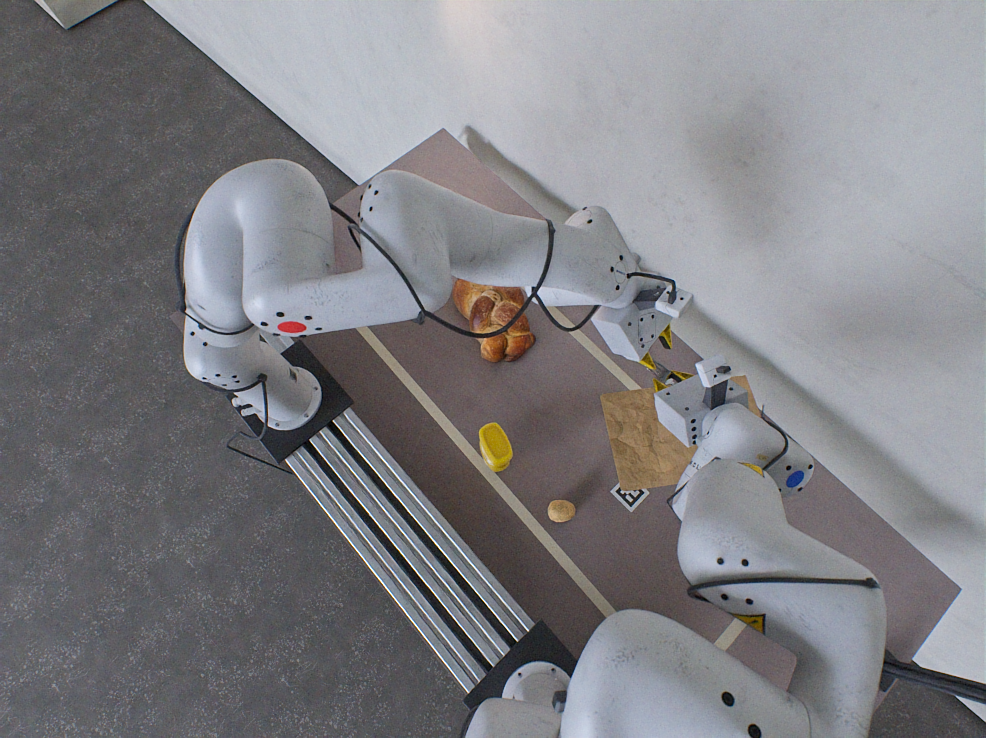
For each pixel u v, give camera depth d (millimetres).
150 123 2305
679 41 747
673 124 854
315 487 929
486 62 1075
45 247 2086
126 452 1810
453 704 1561
